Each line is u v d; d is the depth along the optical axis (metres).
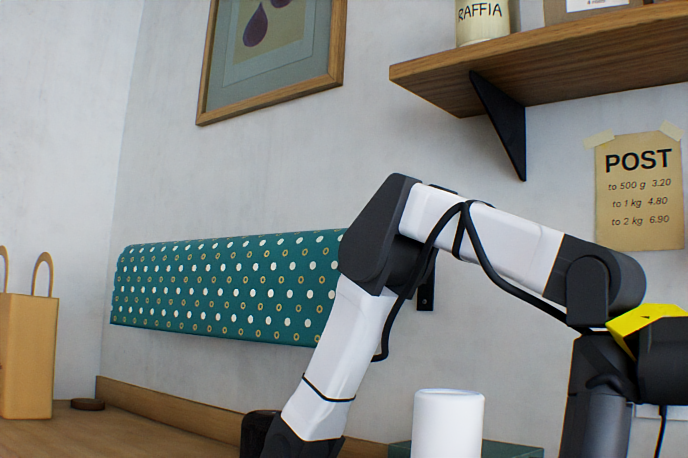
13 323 1.262
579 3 0.707
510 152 0.891
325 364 0.697
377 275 0.644
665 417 0.711
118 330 1.673
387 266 0.644
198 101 1.523
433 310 1.006
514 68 0.803
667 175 0.778
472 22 0.817
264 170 1.346
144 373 1.554
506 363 0.906
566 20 0.716
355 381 0.700
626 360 0.463
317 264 0.967
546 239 0.512
